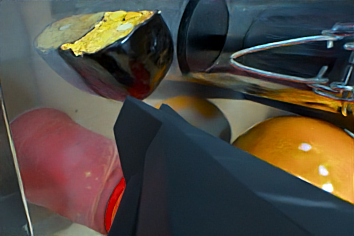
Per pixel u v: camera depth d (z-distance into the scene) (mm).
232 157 51
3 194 141
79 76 120
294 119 185
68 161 133
